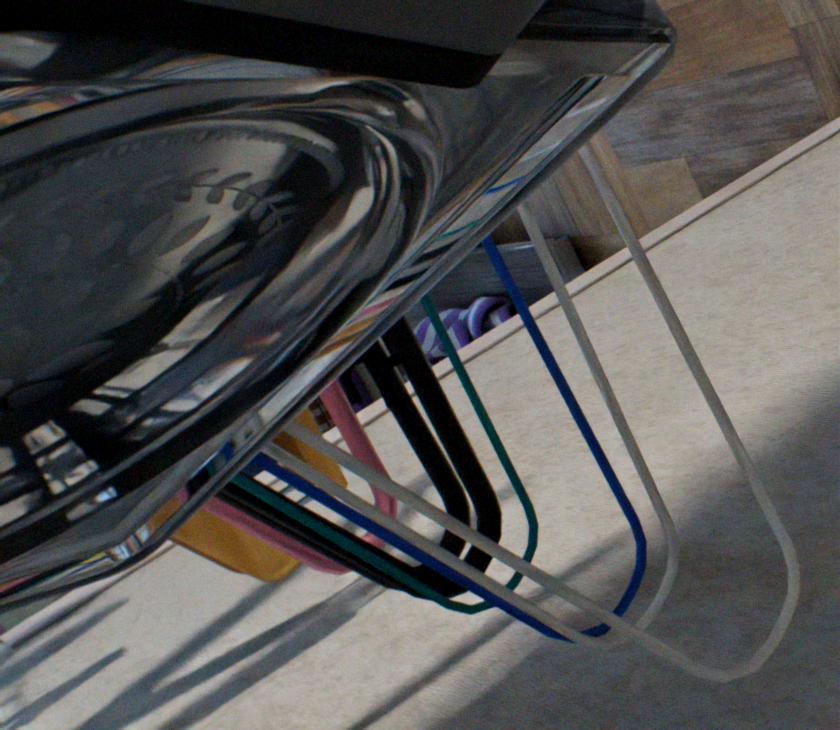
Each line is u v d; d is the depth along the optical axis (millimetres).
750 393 773
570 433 833
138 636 826
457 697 599
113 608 891
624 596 451
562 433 838
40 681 826
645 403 826
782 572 581
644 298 1022
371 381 3014
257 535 584
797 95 1908
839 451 662
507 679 595
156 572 921
